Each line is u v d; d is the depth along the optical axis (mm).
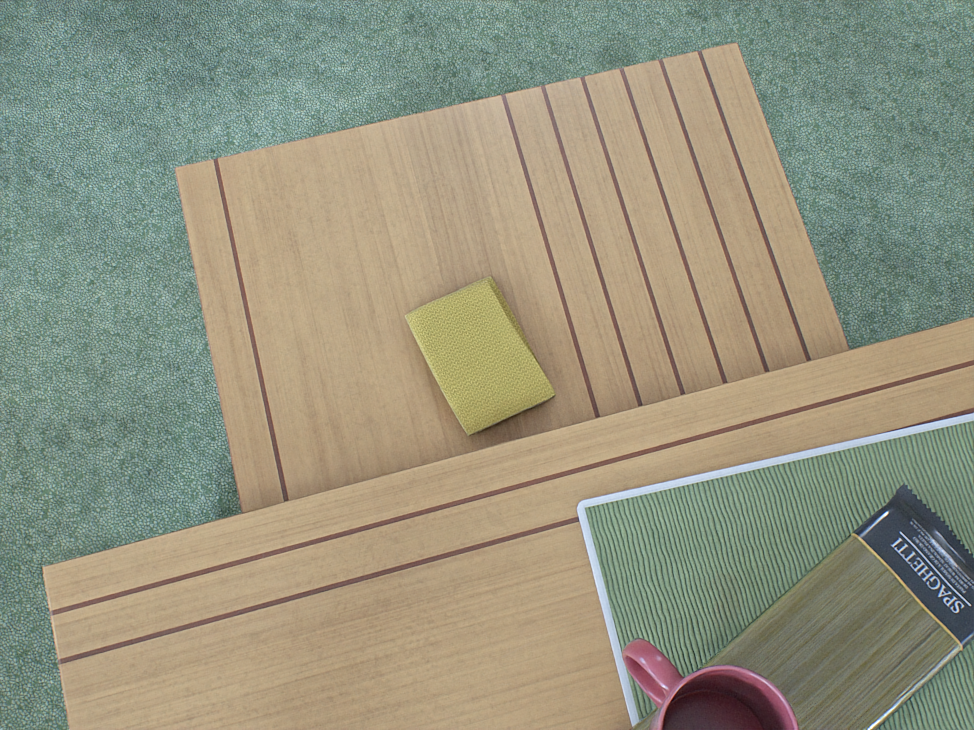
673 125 1005
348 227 978
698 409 889
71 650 837
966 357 900
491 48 1404
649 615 840
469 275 965
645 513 862
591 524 859
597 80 1019
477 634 839
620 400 933
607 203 984
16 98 1385
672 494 866
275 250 972
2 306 1309
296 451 921
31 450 1256
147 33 1413
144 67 1399
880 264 1323
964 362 899
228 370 941
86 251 1328
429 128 1005
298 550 858
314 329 951
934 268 1322
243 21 1413
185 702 826
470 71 1396
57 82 1391
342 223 979
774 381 895
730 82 1018
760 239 974
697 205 983
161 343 1292
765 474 870
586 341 948
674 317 954
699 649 833
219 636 839
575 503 867
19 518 1237
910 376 896
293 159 997
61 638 839
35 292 1315
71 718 823
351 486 872
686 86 1017
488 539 860
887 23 1418
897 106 1382
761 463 873
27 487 1247
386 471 916
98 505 1240
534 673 831
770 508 863
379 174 992
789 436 882
